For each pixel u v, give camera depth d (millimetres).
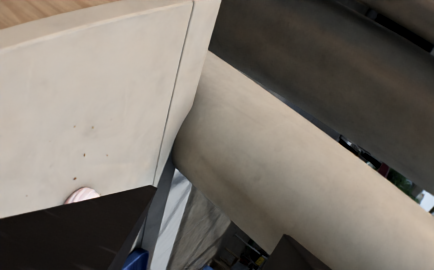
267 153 427
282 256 70
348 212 381
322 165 413
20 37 227
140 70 344
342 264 372
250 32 728
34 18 263
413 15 599
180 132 480
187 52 392
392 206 383
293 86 726
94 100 315
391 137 637
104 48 288
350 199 388
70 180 349
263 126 444
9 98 237
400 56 625
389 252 355
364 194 391
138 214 54
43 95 262
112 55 301
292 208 403
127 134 388
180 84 418
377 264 355
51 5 286
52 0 293
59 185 339
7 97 235
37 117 269
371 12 5518
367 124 657
